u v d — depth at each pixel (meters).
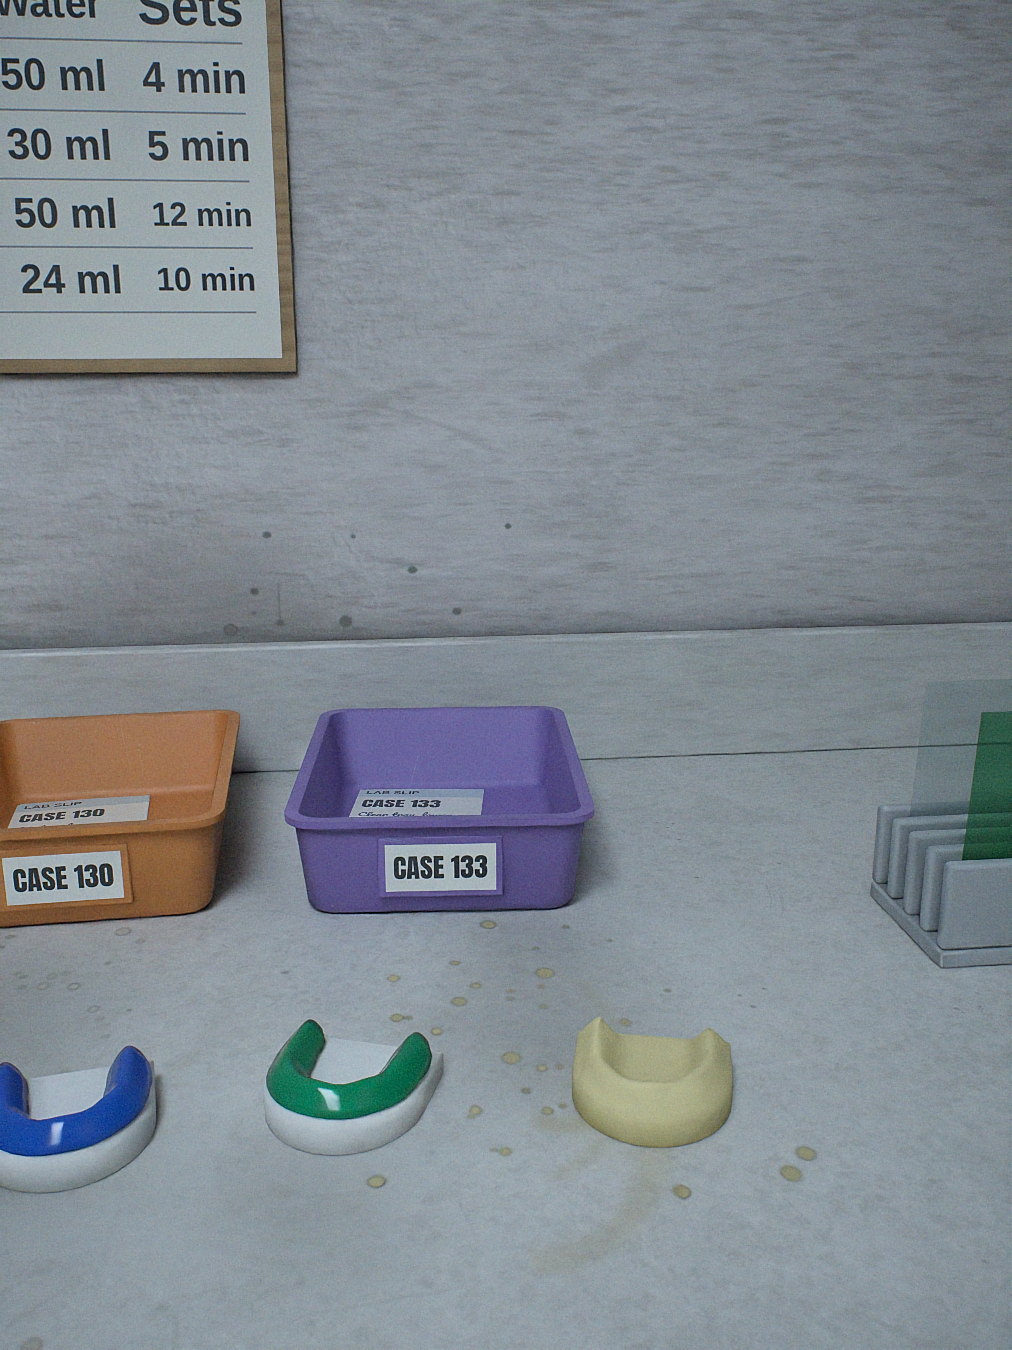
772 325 0.897
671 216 0.870
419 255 0.858
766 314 0.895
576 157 0.853
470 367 0.881
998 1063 0.534
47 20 0.790
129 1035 0.559
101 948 0.643
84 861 0.655
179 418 0.868
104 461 0.869
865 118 0.867
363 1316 0.393
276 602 0.908
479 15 0.823
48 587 0.887
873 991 0.596
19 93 0.799
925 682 0.961
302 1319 0.392
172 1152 0.476
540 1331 0.387
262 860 0.757
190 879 0.671
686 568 0.937
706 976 0.611
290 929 0.664
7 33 0.789
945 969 0.617
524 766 0.874
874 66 0.859
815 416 0.918
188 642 0.909
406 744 0.868
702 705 0.945
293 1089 0.479
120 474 0.873
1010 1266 0.414
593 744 0.943
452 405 0.886
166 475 0.877
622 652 0.927
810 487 0.931
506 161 0.848
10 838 0.640
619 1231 0.431
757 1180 0.458
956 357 0.918
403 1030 0.562
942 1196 0.449
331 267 0.853
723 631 0.941
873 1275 0.410
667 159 0.860
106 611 0.896
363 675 0.909
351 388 0.875
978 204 0.891
